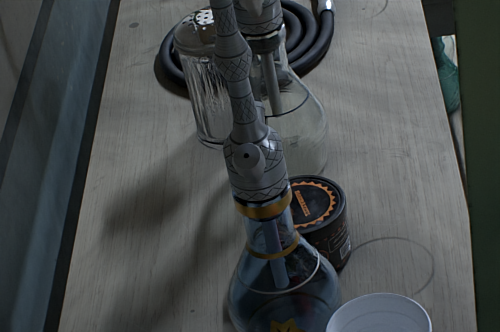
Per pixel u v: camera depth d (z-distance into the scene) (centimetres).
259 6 106.3
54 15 136.7
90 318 109.0
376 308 90.0
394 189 116.2
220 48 83.6
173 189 122.5
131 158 128.2
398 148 121.3
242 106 86.6
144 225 118.6
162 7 154.1
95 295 111.5
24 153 118.0
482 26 60.2
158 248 115.4
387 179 117.6
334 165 120.9
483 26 60.2
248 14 108.9
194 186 122.3
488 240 69.2
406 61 133.9
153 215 119.6
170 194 121.9
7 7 118.5
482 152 65.2
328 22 140.3
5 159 111.7
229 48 83.3
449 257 107.1
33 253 116.6
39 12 130.4
